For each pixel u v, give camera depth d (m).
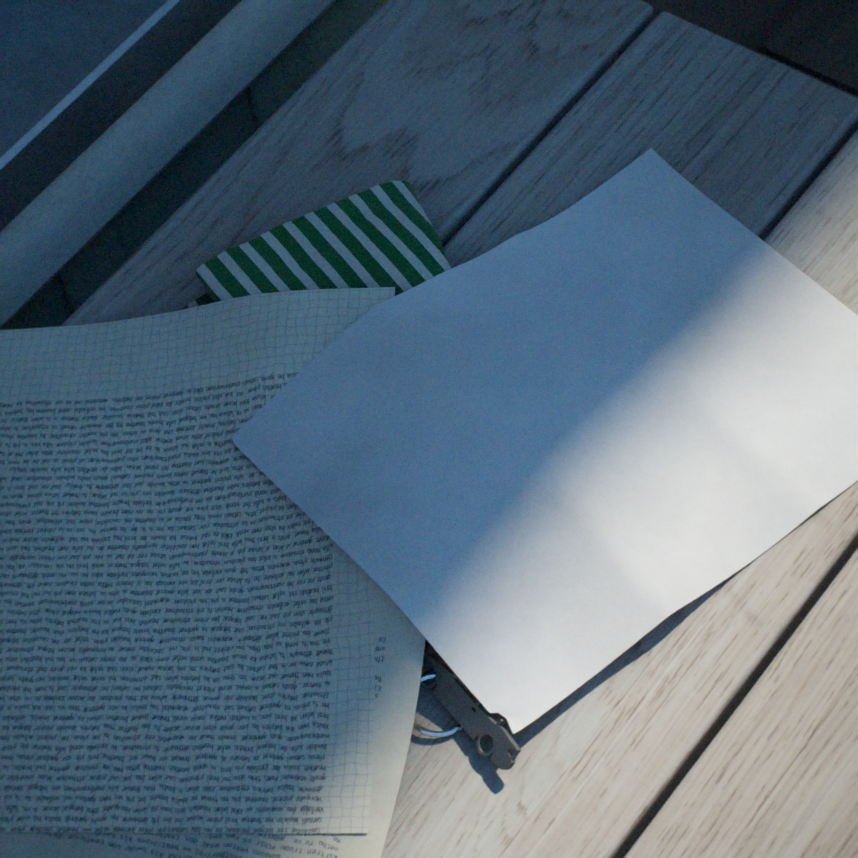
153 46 1.290
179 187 1.398
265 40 1.372
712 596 1.085
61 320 1.362
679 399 1.138
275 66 1.413
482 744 1.048
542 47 1.296
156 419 1.172
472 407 1.119
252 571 1.113
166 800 1.053
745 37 1.953
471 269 1.189
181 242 1.243
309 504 1.112
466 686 1.068
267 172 1.265
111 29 1.278
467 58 1.297
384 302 1.165
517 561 1.079
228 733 1.069
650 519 1.095
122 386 1.187
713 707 1.052
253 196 1.256
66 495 1.155
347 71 1.301
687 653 1.069
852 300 1.174
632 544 1.084
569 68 1.285
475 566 1.077
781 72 1.267
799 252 1.195
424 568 1.077
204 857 1.036
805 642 1.066
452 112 1.276
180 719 1.076
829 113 1.247
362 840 1.032
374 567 1.080
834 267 1.187
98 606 1.116
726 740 1.042
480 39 1.305
